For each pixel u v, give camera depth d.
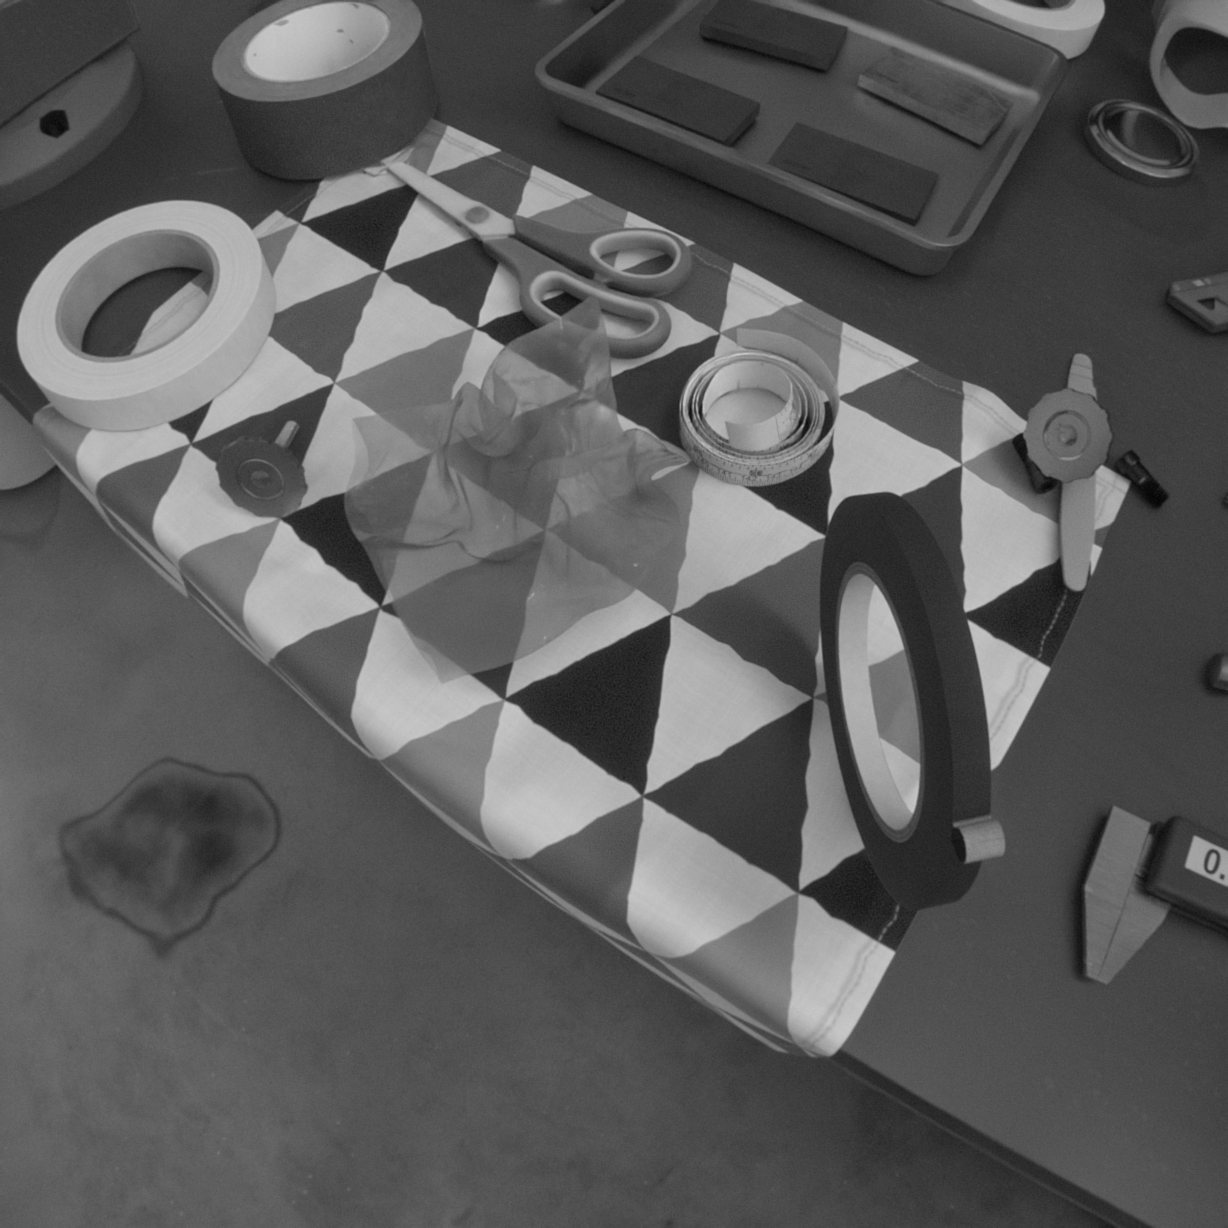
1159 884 0.296
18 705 1.177
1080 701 0.350
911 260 0.454
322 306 0.449
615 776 0.333
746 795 0.330
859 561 0.289
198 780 1.139
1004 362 0.439
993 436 0.413
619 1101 0.956
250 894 1.066
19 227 0.483
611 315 0.448
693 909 0.306
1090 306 0.460
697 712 0.347
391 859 1.099
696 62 0.556
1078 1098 0.272
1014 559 0.382
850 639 0.322
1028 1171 0.287
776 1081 0.969
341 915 1.059
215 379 0.412
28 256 0.470
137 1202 0.854
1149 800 0.328
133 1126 0.901
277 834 1.108
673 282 0.443
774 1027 0.296
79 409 0.395
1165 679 0.355
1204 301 0.457
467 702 0.347
